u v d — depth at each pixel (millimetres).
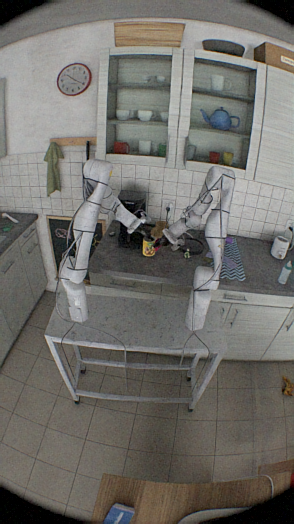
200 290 1020
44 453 1161
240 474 1067
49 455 1157
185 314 1247
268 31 869
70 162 1731
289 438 1243
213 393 1689
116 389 1706
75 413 1491
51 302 2416
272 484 452
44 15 784
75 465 1131
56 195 1902
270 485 456
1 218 1945
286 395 1593
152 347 1078
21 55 1225
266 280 1426
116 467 1161
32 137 1646
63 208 1960
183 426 1458
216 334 1141
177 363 1934
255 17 723
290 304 1439
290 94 946
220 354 1107
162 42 966
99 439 1338
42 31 1076
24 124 1585
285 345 1675
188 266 1510
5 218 1945
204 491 489
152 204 1836
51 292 2536
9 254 1724
